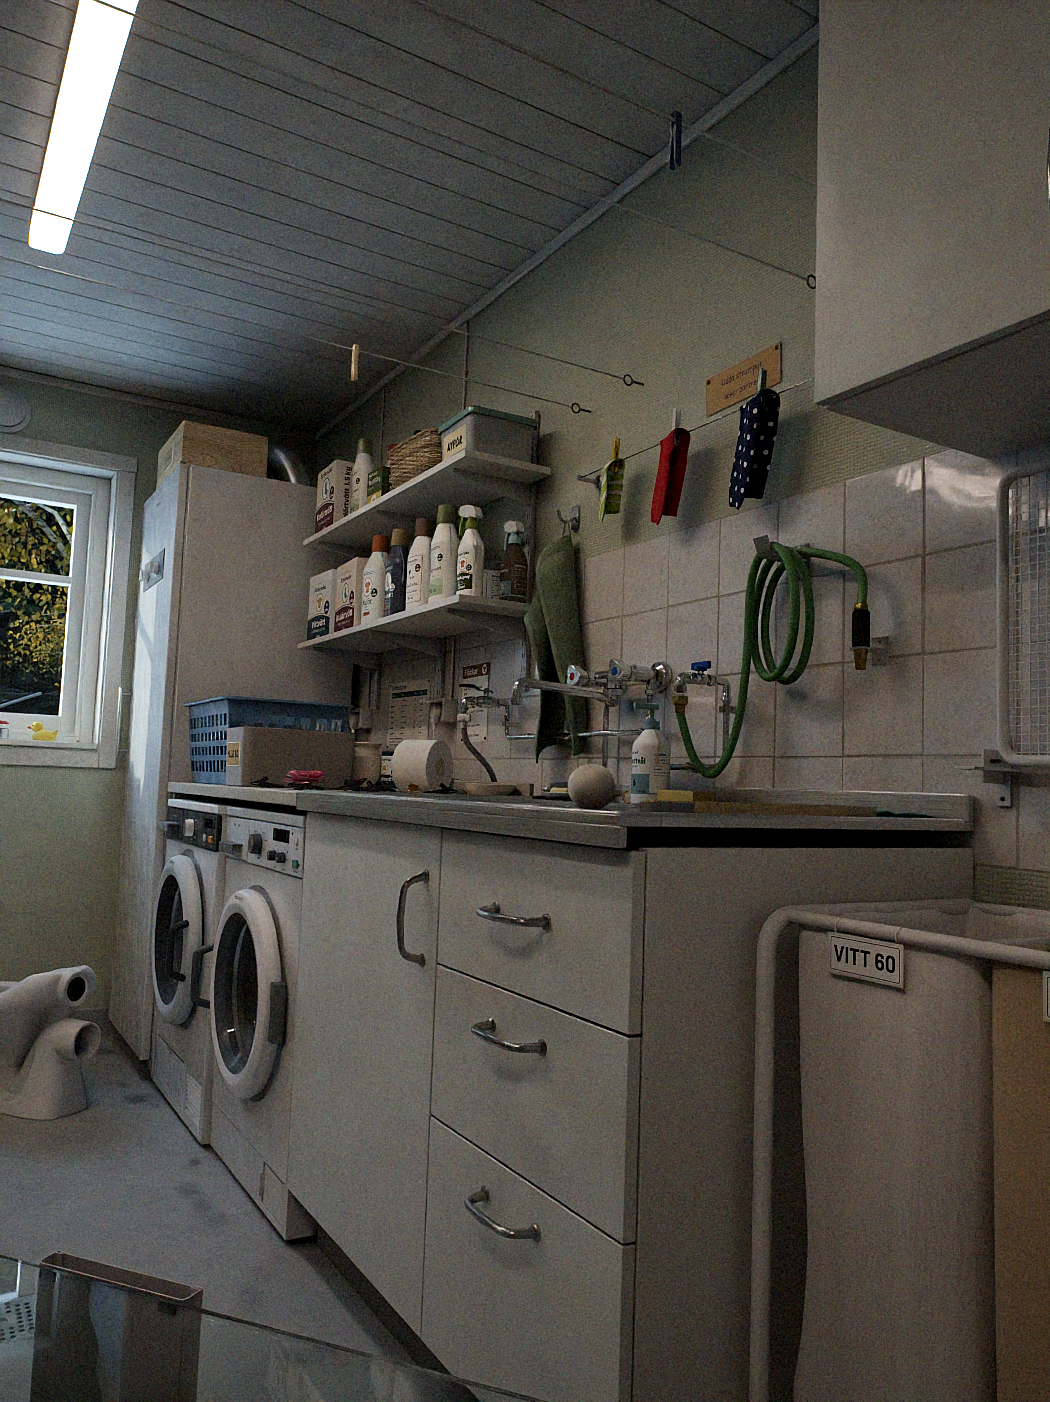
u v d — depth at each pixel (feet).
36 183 7.899
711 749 6.324
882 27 4.058
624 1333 3.595
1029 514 4.497
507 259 8.781
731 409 6.402
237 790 8.030
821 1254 3.553
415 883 5.286
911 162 3.884
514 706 8.450
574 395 8.010
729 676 6.234
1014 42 3.538
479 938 4.662
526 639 8.270
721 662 6.304
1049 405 4.136
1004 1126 3.112
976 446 4.644
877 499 5.353
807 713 5.664
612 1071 3.734
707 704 6.388
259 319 10.110
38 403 11.695
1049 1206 2.955
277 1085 6.941
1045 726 4.466
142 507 12.219
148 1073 10.355
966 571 4.863
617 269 7.621
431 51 6.314
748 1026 3.953
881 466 5.353
